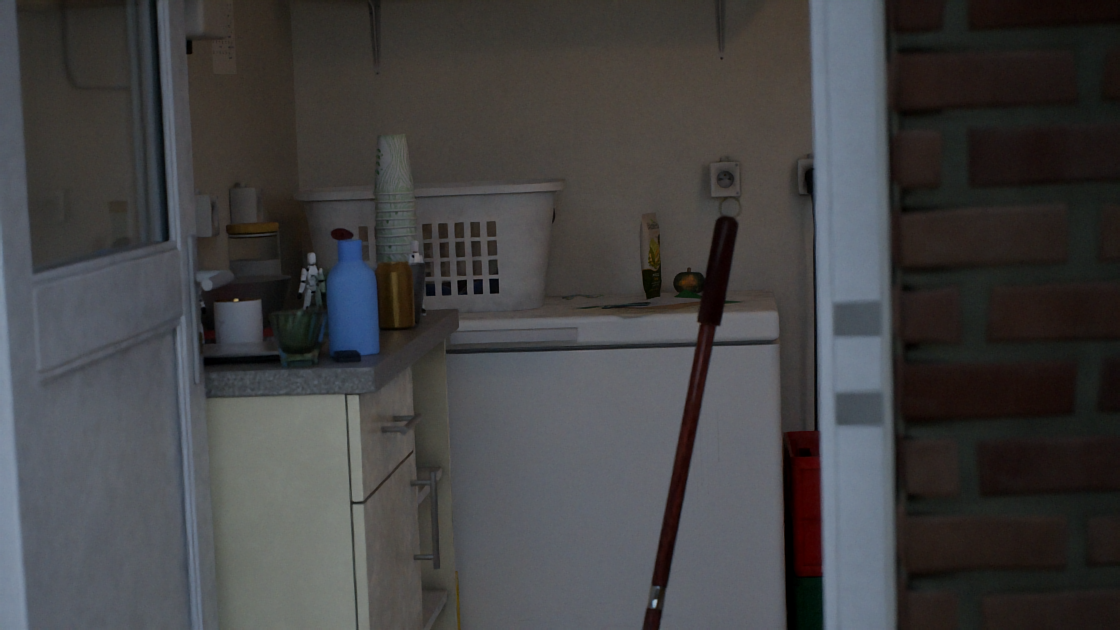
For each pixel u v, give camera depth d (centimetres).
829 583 212.6
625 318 453.4
